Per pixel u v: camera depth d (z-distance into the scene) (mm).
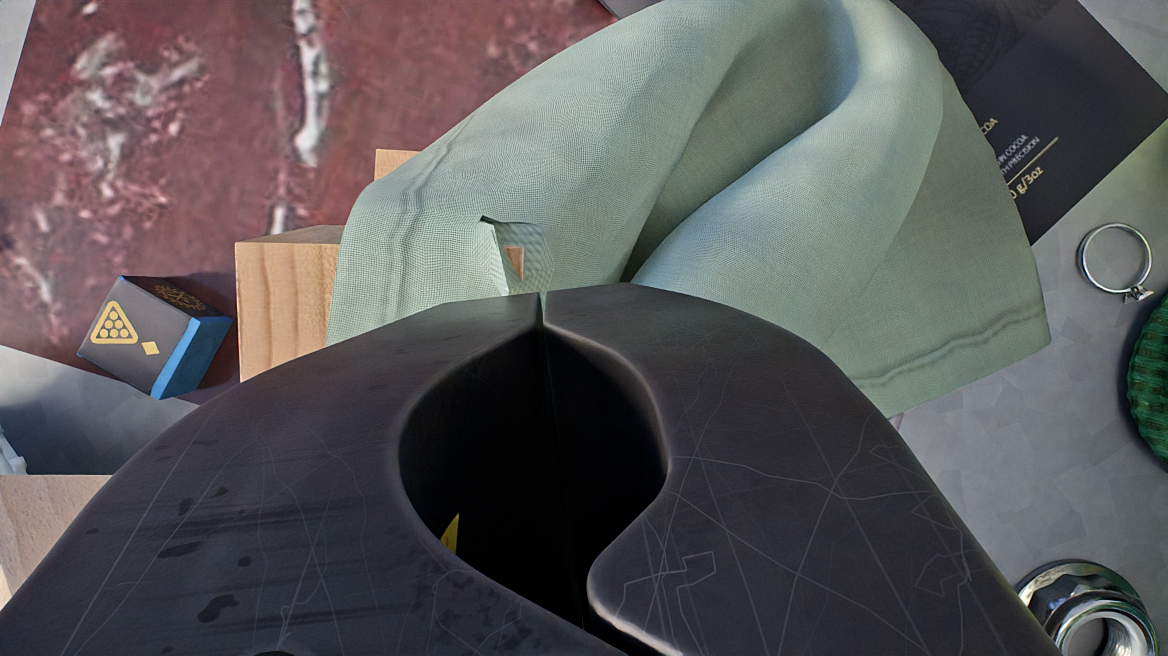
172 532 64
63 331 245
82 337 245
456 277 146
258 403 84
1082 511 250
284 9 243
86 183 244
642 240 216
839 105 201
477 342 98
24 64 243
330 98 244
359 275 145
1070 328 249
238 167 244
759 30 201
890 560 54
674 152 178
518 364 102
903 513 57
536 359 107
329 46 243
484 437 96
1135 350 243
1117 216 248
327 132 244
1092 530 251
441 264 146
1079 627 251
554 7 243
